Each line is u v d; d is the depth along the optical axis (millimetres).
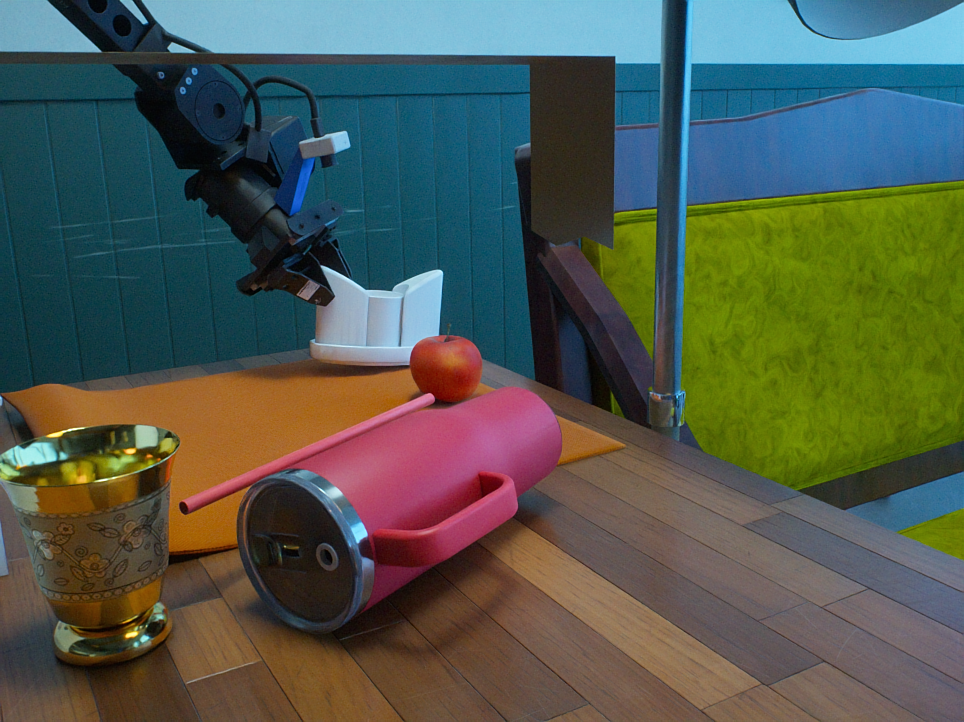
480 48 2241
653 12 2465
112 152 1889
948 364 1387
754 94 2695
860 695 424
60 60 243
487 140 2302
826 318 1256
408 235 2251
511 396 614
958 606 496
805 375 1250
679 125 773
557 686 436
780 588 519
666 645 467
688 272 1139
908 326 1350
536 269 1103
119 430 500
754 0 2624
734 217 1180
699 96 2598
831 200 1270
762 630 478
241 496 656
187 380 943
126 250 1942
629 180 1115
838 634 473
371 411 835
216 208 916
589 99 306
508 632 482
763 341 1210
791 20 2706
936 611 492
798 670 444
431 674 448
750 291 1188
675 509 623
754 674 441
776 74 2709
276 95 2018
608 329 1014
